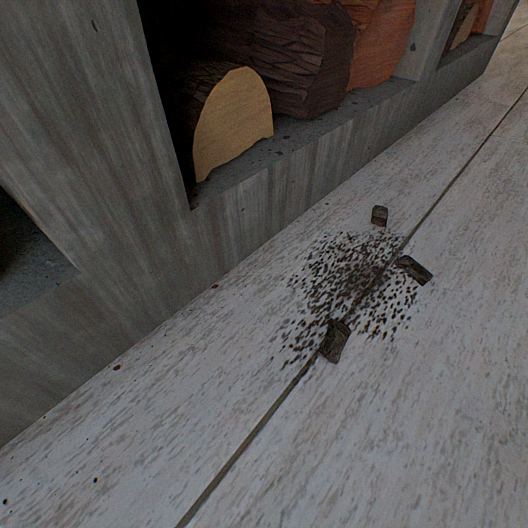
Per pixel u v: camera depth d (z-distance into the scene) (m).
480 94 0.700
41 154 0.127
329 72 0.297
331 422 0.204
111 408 0.207
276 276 0.294
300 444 0.195
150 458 0.187
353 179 0.423
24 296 0.158
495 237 0.343
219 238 0.256
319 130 0.314
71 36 0.115
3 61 0.104
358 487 0.180
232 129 0.244
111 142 0.147
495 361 0.238
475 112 0.617
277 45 0.282
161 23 0.496
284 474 0.183
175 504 0.172
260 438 0.196
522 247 0.332
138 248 0.193
